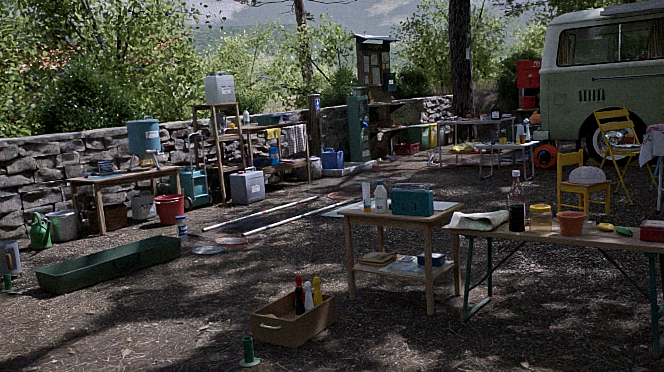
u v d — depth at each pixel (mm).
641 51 10459
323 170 8134
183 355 2678
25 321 3264
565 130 7454
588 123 7528
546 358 2402
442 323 2834
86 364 2660
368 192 3061
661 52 6805
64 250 4892
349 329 2838
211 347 2744
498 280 3402
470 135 11480
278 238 4764
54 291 3707
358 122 8957
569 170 7229
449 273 3590
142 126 5700
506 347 2539
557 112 7464
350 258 3180
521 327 2731
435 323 2840
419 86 12823
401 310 3036
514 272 3500
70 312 3368
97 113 6792
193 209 6352
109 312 3305
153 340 2868
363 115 9044
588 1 14533
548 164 7289
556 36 7357
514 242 4189
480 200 5734
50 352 2822
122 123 6900
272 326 2705
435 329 2769
